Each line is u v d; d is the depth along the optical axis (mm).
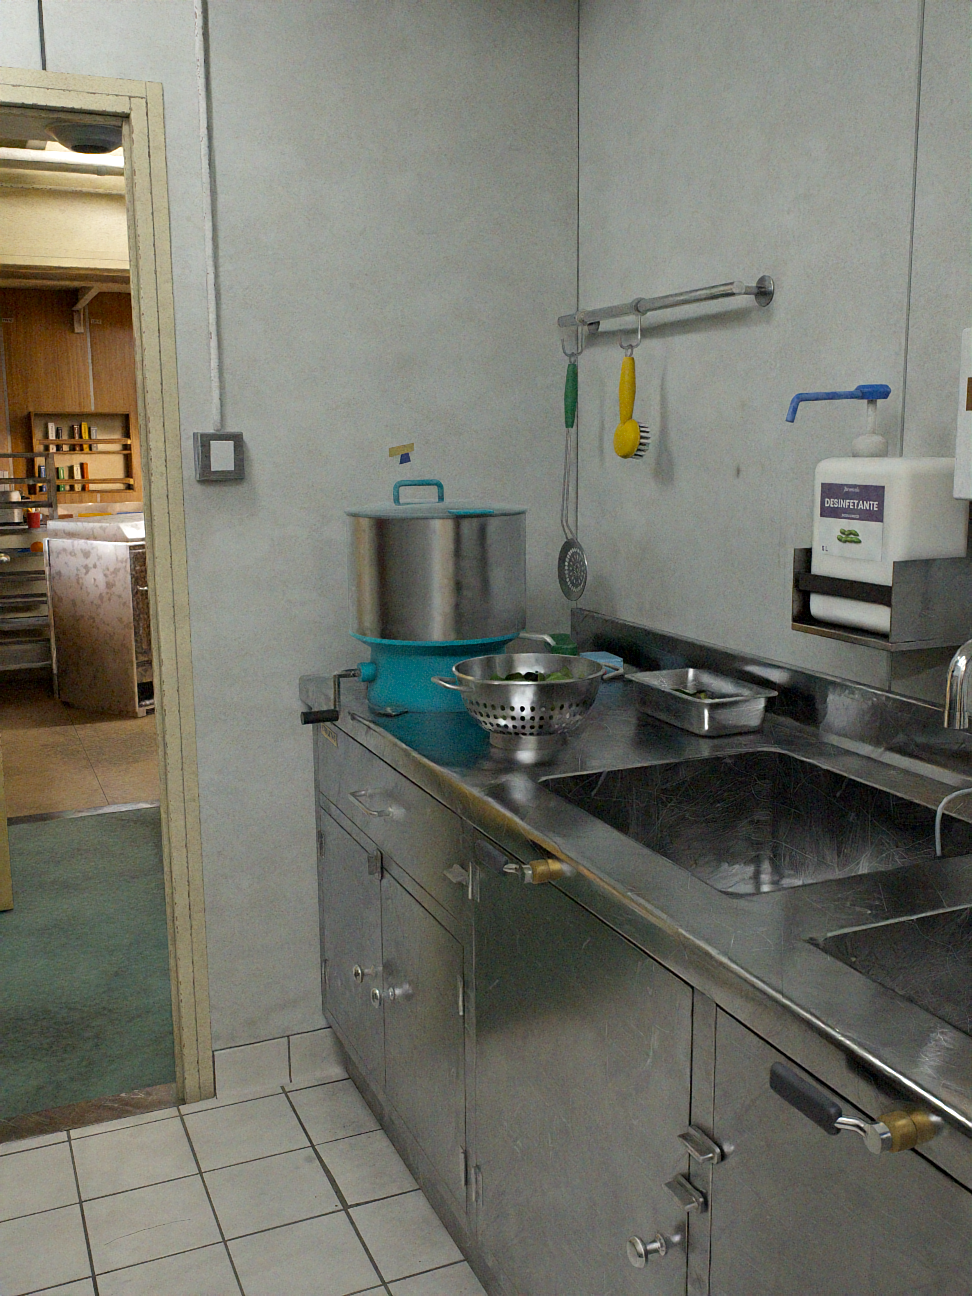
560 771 1791
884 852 1699
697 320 2252
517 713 1860
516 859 1634
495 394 2621
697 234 2231
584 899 1402
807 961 1142
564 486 2566
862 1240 1030
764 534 2116
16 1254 2113
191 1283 2037
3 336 8829
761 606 2140
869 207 1818
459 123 2497
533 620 2741
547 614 2753
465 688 1873
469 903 1804
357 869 2329
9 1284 2039
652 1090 1343
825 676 1962
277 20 2325
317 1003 2675
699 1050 1245
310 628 2537
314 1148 2422
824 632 1727
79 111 2224
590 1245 1517
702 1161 1215
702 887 1330
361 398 2504
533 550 2714
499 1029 1736
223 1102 2590
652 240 2370
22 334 8877
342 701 2276
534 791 1693
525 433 2663
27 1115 2541
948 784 1708
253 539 2460
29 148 3964
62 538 6218
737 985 1128
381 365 2510
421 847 1981
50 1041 2859
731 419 2178
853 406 1884
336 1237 2151
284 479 2467
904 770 1781
